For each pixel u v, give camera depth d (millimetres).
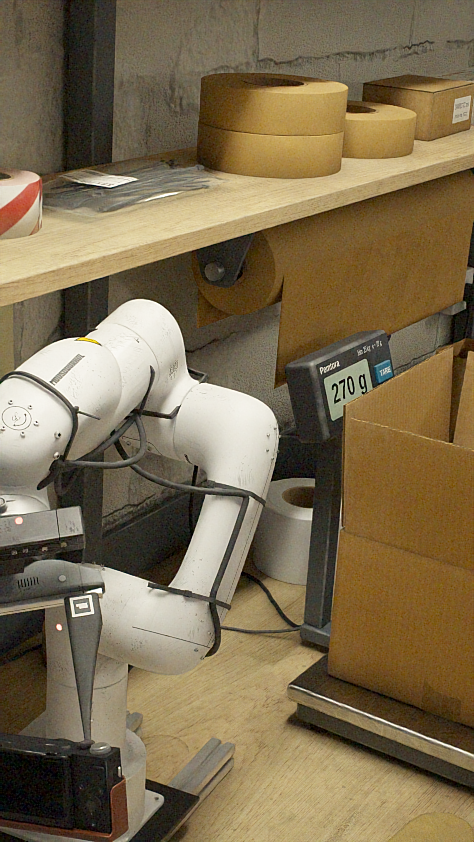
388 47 2351
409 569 1600
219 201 1536
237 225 1470
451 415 2601
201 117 1721
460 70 2294
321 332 1836
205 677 1800
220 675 1807
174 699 1747
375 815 1550
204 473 2175
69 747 1044
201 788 1541
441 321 2812
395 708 1642
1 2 1563
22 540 1088
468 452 1505
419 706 1643
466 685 1600
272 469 1354
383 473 1575
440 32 2501
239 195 1573
